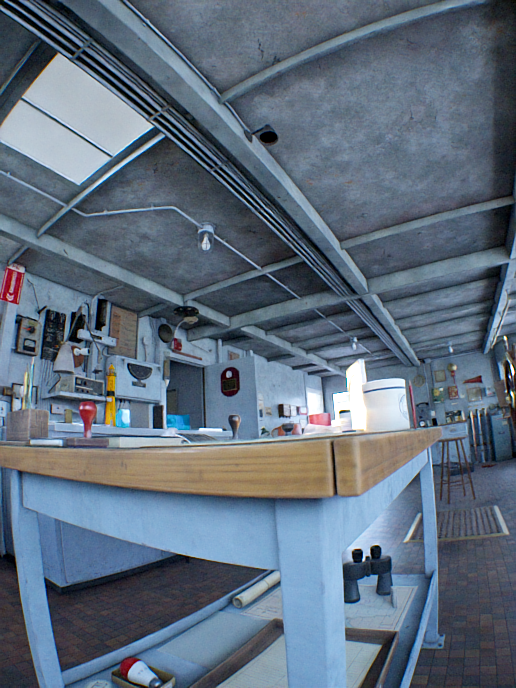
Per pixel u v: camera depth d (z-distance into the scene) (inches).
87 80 45.71
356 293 134.13
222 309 154.00
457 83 49.49
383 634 27.10
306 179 78.18
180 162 69.55
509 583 49.18
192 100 48.83
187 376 193.43
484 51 41.60
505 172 72.14
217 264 115.46
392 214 92.46
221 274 122.56
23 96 44.82
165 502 14.06
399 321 181.24
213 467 10.43
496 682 24.87
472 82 48.64
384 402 21.95
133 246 99.69
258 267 117.26
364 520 15.25
